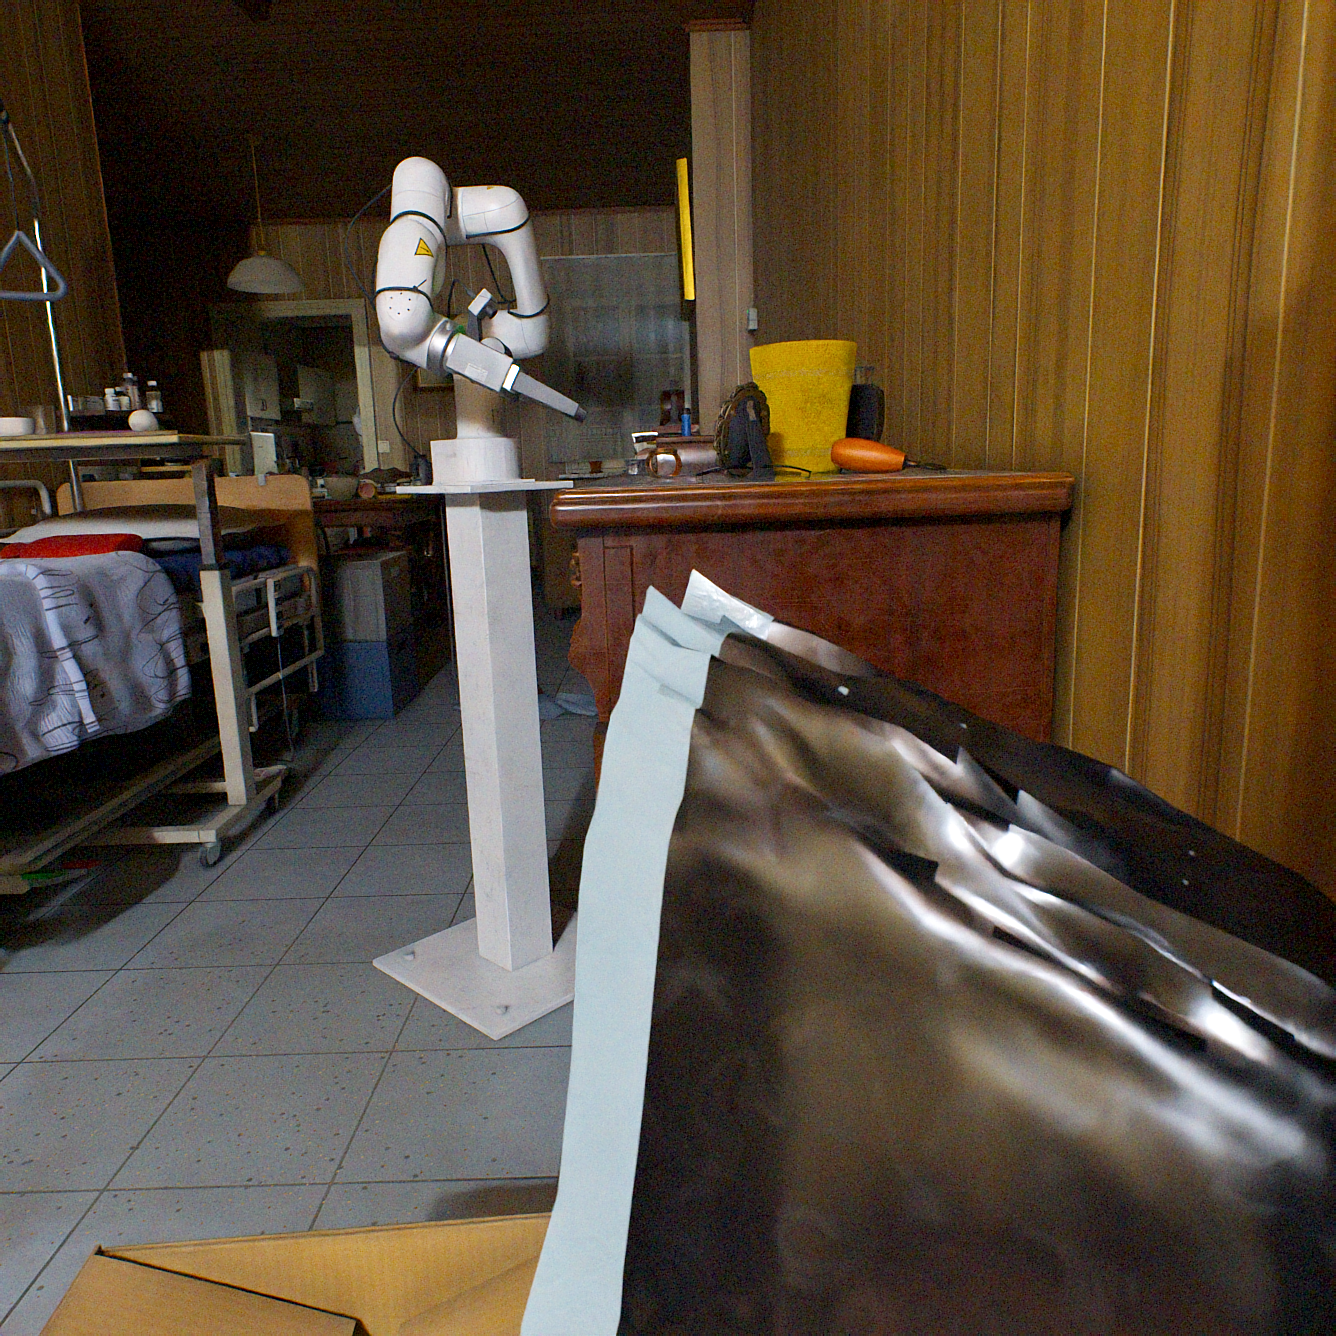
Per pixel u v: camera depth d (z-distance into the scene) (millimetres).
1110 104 912
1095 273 955
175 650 2448
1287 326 666
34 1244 1238
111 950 2005
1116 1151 303
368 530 11359
